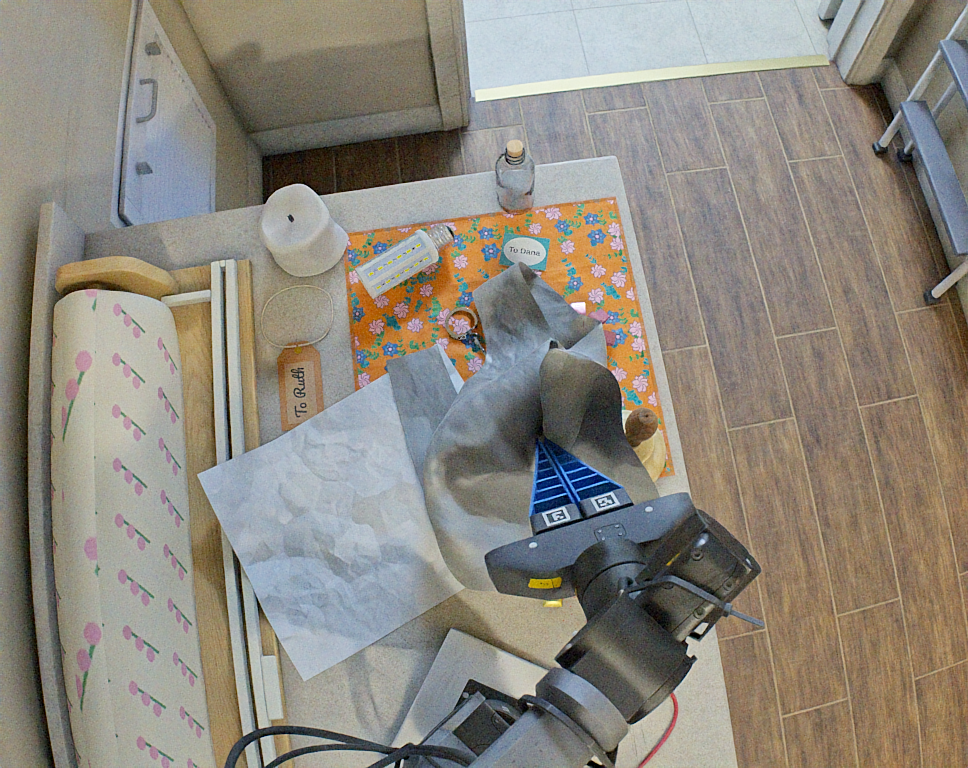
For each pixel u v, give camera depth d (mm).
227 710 691
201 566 744
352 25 1619
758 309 1808
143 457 725
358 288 860
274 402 817
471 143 1980
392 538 765
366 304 853
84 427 705
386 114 1912
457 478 743
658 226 1889
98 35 1061
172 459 761
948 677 1481
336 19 1594
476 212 892
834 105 2010
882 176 1931
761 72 2048
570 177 906
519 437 740
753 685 1507
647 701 409
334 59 1708
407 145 1981
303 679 714
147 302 787
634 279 860
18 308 780
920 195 1910
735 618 1561
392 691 711
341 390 821
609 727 393
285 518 771
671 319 1804
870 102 2013
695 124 1990
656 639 425
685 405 1731
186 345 828
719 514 1643
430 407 809
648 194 1920
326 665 720
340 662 721
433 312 849
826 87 2031
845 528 1621
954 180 1655
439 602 742
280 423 809
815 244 1865
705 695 702
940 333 1776
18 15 820
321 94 1812
